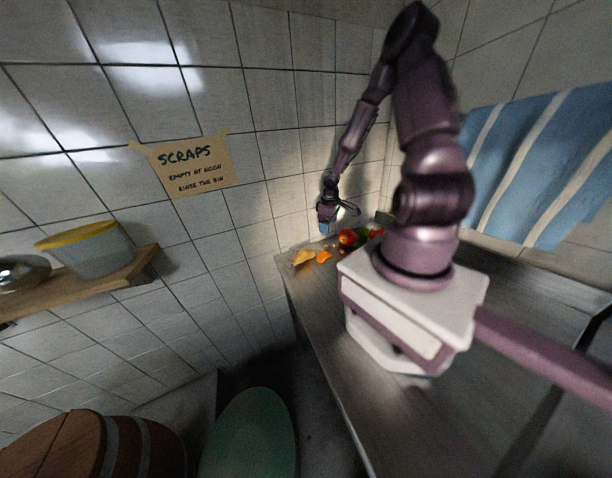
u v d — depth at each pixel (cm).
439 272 23.6
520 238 33.7
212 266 58.0
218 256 57.3
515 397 23.1
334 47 44.4
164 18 30.4
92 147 33.8
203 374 81.7
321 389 87.5
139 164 38.2
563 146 26.3
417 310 21.1
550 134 26.9
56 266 39.5
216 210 50.5
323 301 43.4
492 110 32.2
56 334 45.9
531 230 31.9
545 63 29.1
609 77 24.4
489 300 37.3
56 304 29.0
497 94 35.5
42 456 31.0
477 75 37.4
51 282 33.8
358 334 31.3
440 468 18.8
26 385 48.2
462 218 18.9
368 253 33.6
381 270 26.9
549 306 34.1
